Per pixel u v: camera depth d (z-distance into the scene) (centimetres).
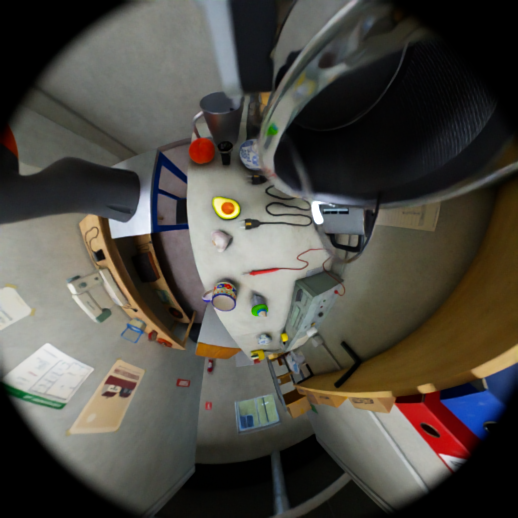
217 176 20.8
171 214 79.4
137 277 53.0
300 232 34.3
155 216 20.5
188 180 18.2
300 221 32.8
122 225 12.3
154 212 19.4
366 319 21.7
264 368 166.5
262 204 27.8
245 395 84.8
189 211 22.3
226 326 43.1
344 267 39.7
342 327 35.0
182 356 74.2
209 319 104.1
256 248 32.3
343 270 40.4
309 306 30.9
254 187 25.1
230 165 20.2
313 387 20.8
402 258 10.0
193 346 115.0
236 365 169.0
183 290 117.3
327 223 28.4
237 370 156.6
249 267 34.0
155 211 19.8
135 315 31.8
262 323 48.6
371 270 23.2
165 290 80.3
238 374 143.9
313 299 29.4
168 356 51.2
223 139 13.0
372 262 22.7
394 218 11.0
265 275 36.7
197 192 20.9
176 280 109.0
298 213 31.6
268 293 40.4
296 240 35.0
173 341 53.9
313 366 49.8
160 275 73.4
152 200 16.8
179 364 58.6
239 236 29.6
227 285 29.1
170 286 108.3
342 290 40.5
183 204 59.5
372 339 15.1
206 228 25.9
